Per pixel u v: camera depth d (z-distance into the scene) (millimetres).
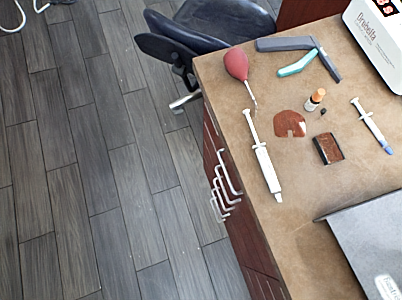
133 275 1194
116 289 1175
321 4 1122
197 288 1178
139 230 1259
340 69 525
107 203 1301
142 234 1253
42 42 1628
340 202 435
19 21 1678
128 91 1522
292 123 484
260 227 426
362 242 367
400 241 369
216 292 1174
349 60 532
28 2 1731
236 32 1046
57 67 1570
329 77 519
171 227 1265
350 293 391
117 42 1639
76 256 1220
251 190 440
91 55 1603
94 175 1349
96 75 1556
